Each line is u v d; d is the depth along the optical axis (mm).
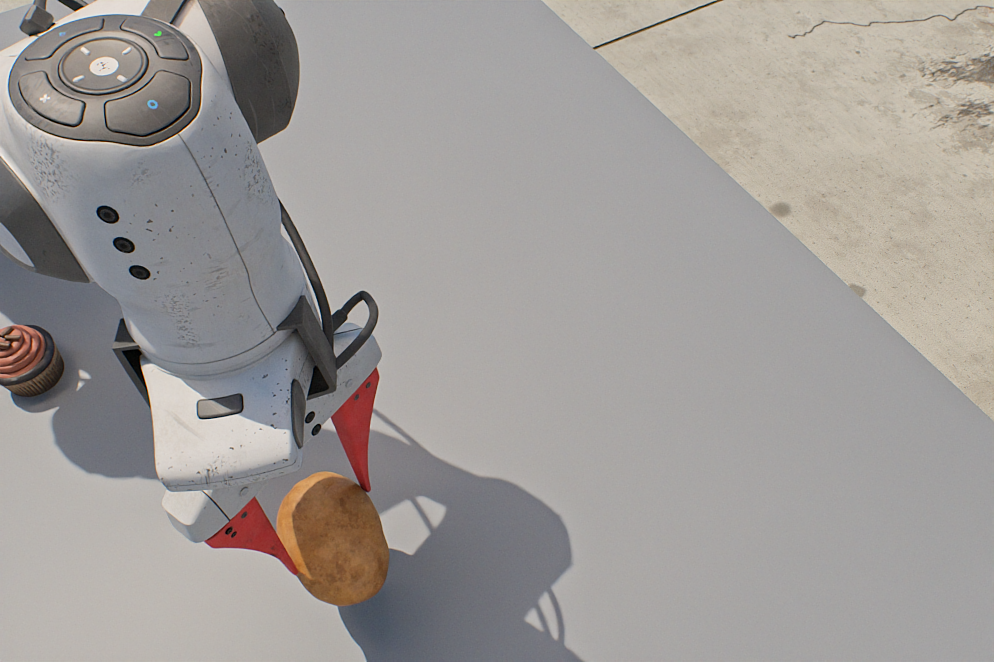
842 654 650
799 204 1883
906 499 722
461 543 703
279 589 682
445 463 744
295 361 401
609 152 965
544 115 1001
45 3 404
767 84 2115
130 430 765
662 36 2227
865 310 835
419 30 1095
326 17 1113
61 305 847
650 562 692
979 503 719
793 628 661
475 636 660
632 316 833
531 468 741
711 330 823
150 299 347
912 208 1873
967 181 1919
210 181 321
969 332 1683
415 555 697
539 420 768
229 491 464
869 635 658
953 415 768
